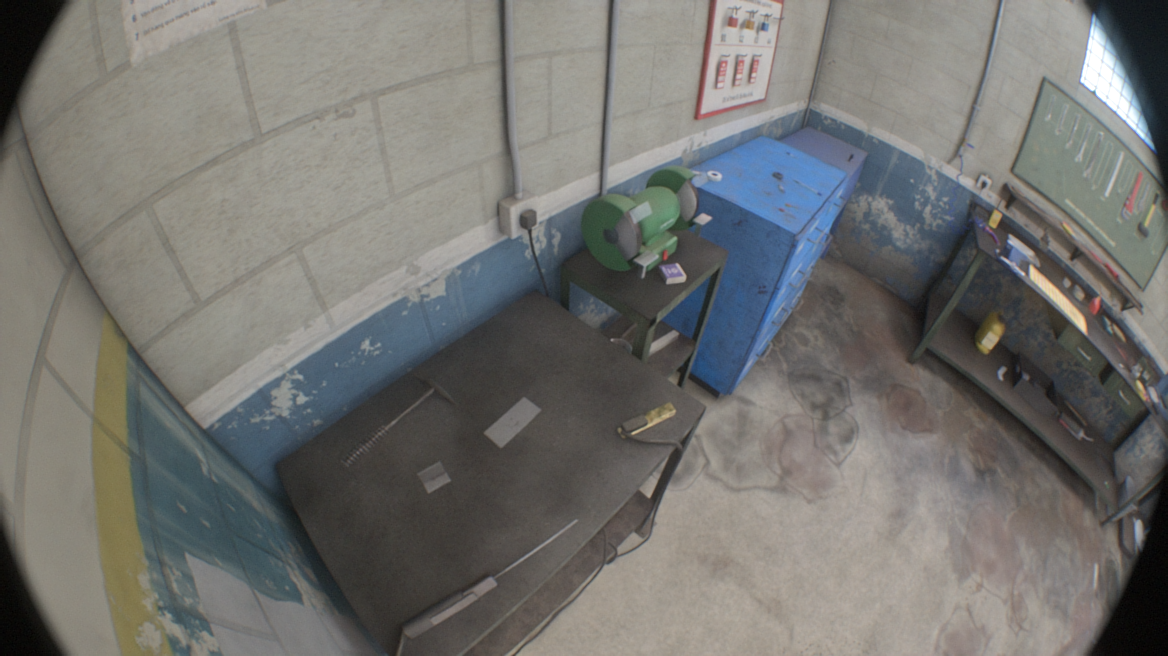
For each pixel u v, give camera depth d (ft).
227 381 1.949
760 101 5.393
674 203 3.501
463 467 2.549
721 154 5.309
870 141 6.950
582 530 2.294
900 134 6.351
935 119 5.579
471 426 2.766
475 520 2.307
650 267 3.637
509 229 3.061
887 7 4.970
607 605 4.100
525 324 3.453
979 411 5.789
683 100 4.025
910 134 6.178
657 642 3.777
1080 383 4.632
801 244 4.180
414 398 2.900
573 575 3.732
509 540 2.233
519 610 3.456
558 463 2.601
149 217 1.210
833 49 6.382
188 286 1.535
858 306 7.822
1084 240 3.775
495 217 3.052
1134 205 2.307
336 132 1.816
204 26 0.969
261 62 1.297
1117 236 2.949
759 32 4.316
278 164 1.658
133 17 0.652
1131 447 3.205
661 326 5.110
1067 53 2.378
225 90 1.236
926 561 4.024
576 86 2.885
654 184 3.808
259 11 1.132
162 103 1.011
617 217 3.122
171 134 1.125
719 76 4.093
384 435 2.670
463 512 2.337
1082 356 3.468
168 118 1.074
